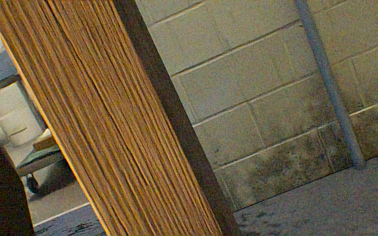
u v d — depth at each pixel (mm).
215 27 1782
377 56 1795
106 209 596
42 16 530
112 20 530
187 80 1836
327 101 1849
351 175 1852
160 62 649
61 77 549
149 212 596
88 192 590
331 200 1751
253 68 1818
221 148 1912
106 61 543
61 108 560
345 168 1929
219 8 1757
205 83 1838
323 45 1788
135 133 567
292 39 1784
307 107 1858
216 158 1924
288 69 1816
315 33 1719
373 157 1913
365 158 1910
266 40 1787
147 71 547
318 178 1945
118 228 603
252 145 1905
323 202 1762
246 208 1970
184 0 1753
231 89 1843
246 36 1784
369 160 1898
